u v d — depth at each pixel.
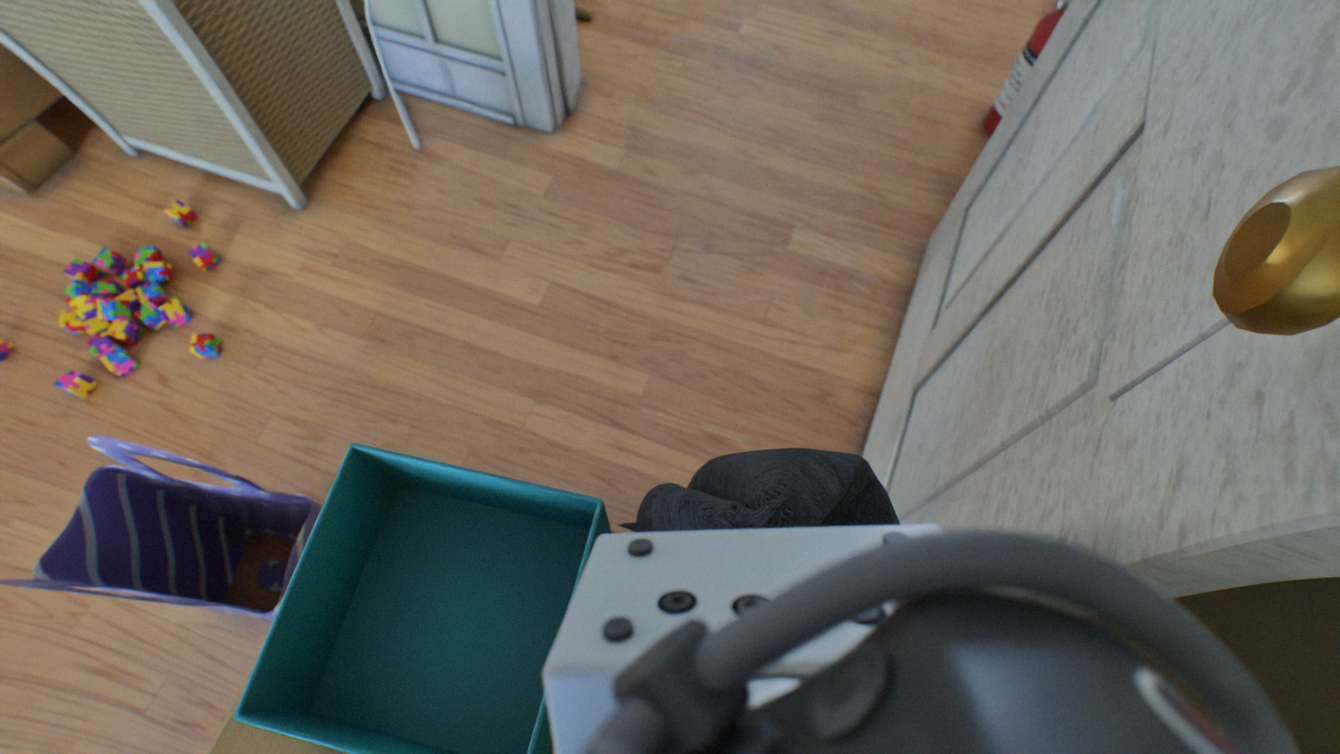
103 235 1.297
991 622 0.080
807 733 0.083
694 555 0.158
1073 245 0.561
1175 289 0.370
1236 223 0.336
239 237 1.304
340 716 0.303
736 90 1.495
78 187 1.340
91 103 1.262
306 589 0.281
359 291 1.263
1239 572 0.281
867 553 0.085
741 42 1.555
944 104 1.497
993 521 0.504
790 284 1.299
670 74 1.509
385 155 1.393
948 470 0.667
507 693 0.309
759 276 1.304
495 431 1.161
